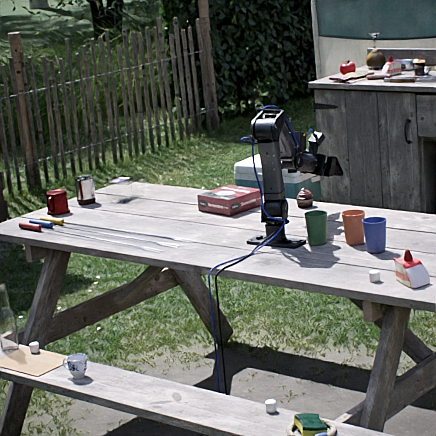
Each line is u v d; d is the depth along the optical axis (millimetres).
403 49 6641
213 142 9447
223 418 3365
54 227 4365
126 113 8967
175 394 3557
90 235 4215
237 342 5162
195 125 9617
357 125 6273
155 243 4043
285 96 10640
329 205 4322
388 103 6120
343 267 3609
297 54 10810
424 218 4047
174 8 9952
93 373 3775
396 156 6170
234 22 10013
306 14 10830
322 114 6397
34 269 6471
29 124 8281
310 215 3881
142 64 9073
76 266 6465
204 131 9782
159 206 4530
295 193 6752
